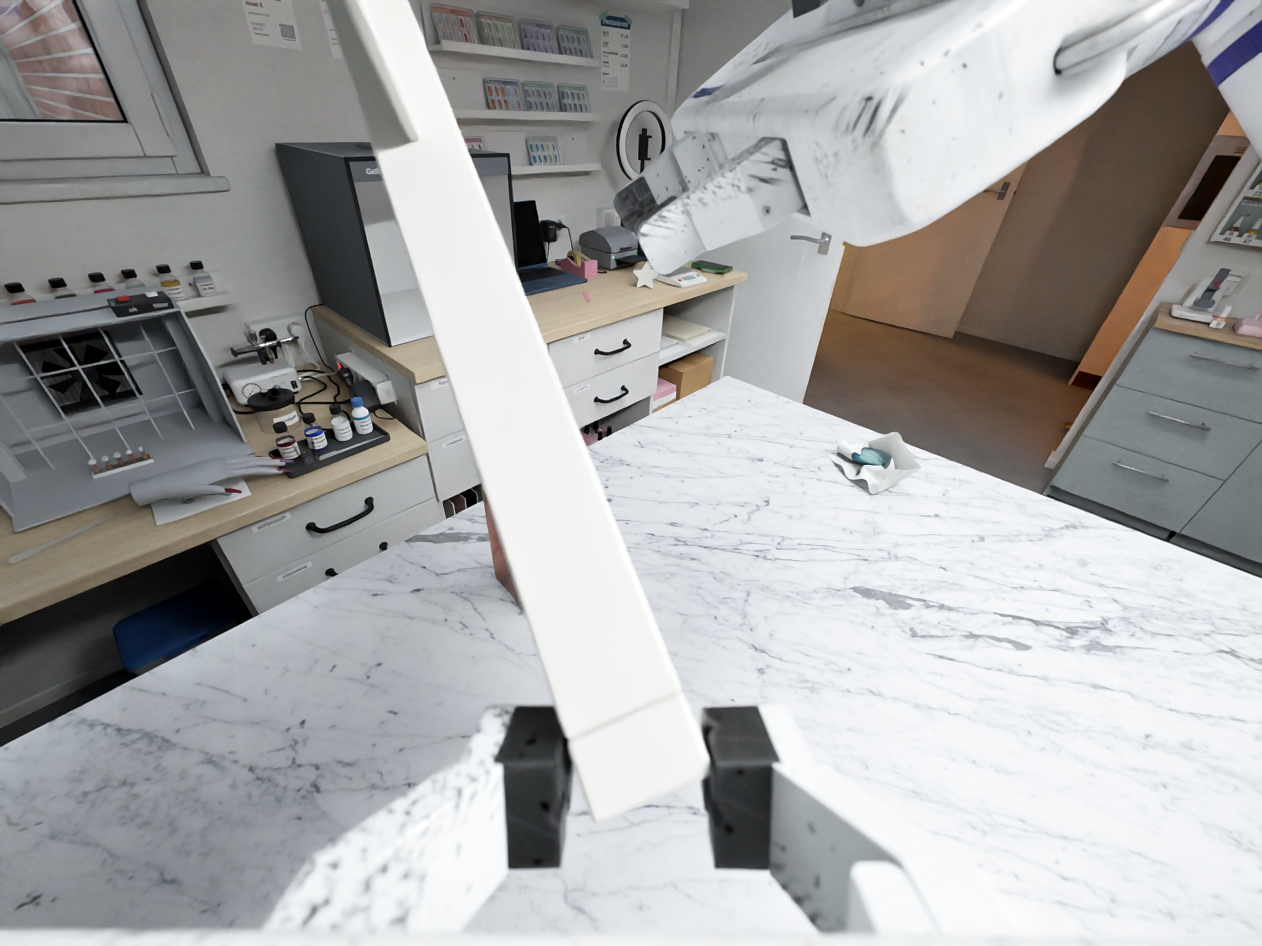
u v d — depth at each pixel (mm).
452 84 1504
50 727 508
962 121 113
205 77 1149
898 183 118
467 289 101
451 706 543
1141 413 2062
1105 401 2124
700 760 76
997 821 474
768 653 612
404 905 52
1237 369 1839
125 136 1129
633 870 433
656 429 1028
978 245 3790
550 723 84
